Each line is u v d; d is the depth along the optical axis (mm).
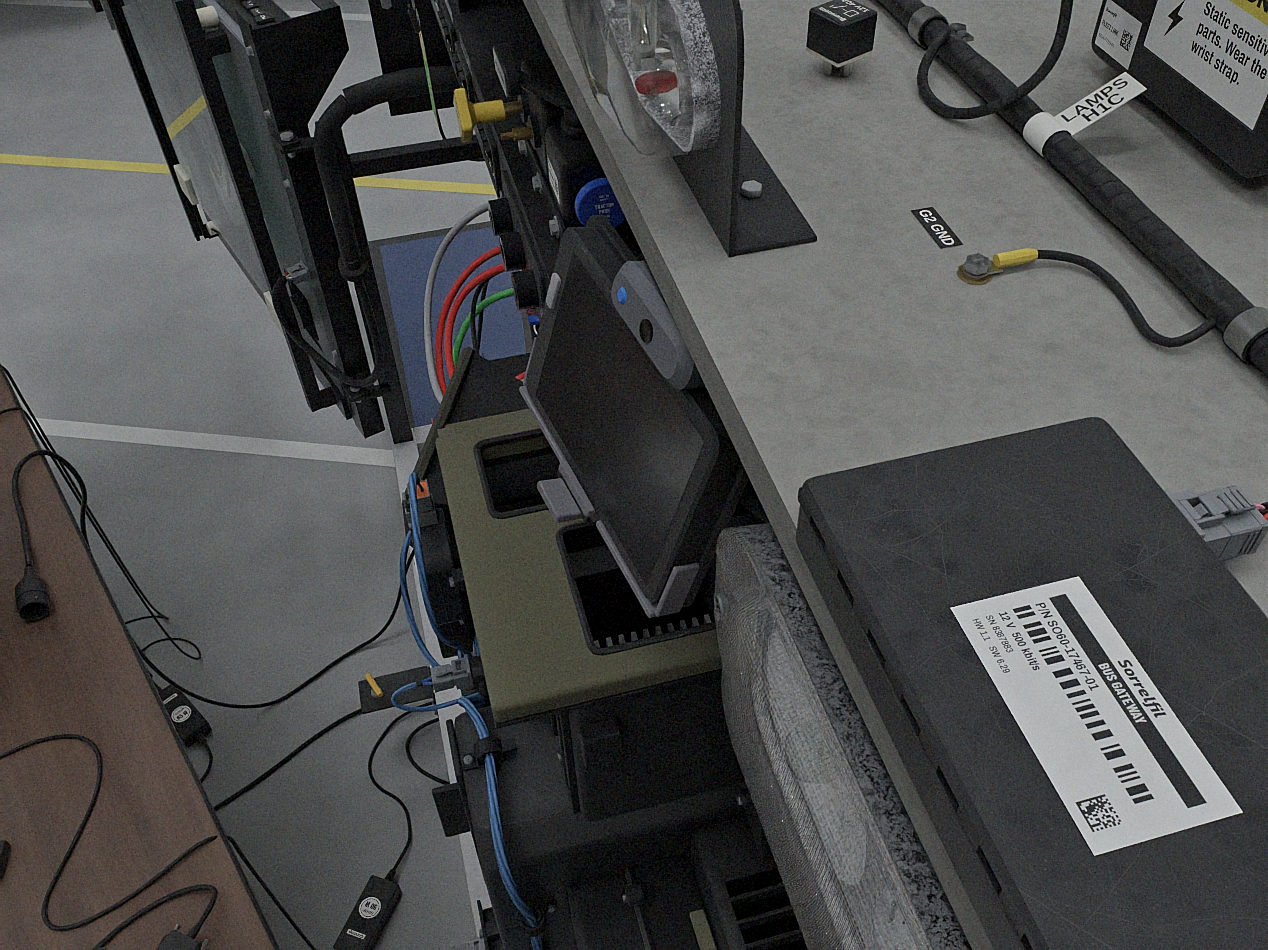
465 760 868
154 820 1119
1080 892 291
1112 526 376
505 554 758
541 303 1013
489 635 712
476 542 765
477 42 1228
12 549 1367
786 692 497
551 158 938
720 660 703
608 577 1123
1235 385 467
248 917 1050
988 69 623
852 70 662
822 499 387
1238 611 351
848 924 450
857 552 370
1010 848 299
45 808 1130
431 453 1013
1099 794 309
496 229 1105
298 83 1765
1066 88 643
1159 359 480
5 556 1360
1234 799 308
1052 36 688
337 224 1842
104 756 1170
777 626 465
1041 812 306
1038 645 343
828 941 922
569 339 676
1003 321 499
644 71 589
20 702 1217
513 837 840
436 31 1722
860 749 390
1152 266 525
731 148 497
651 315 565
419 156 1862
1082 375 473
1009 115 603
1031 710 328
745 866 847
